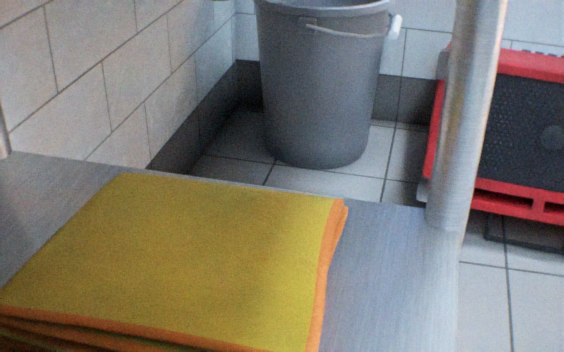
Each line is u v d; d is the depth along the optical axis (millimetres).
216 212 365
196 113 1088
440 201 411
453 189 402
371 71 1029
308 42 958
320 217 363
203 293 303
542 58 898
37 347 298
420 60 1186
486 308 805
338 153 1086
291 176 1081
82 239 337
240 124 1245
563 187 830
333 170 1100
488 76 360
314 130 1051
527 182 845
